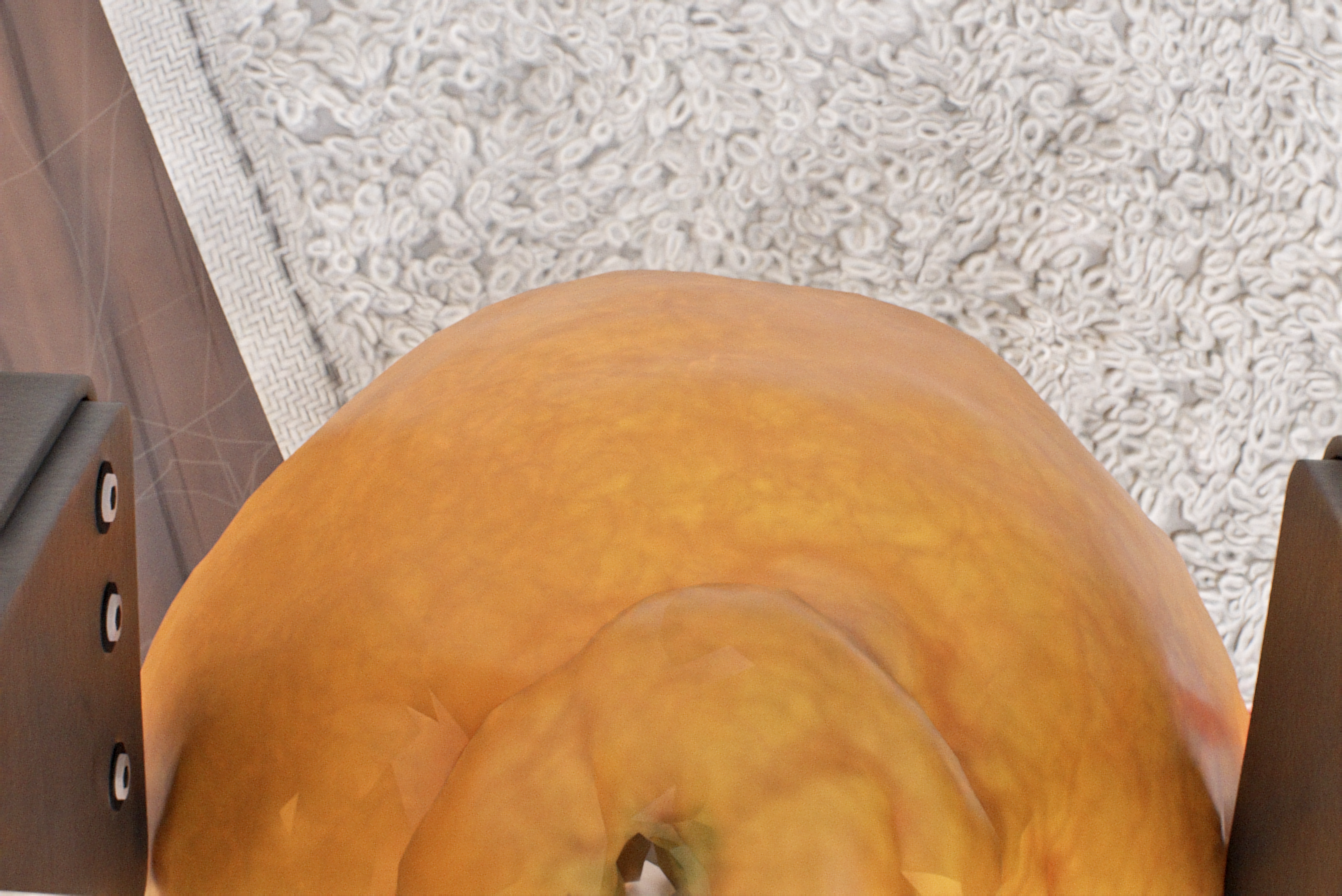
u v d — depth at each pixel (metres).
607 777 0.110
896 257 0.186
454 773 0.116
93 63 0.189
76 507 0.116
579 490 0.128
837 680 0.112
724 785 0.108
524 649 0.123
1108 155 0.186
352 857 0.124
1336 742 0.118
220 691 0.133
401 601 0.128
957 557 0.127
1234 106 0.186
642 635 0.114
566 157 0.186
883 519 0.126
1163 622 0.137
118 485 0.126
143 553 0.191
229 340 0.190
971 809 0.113
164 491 0.190
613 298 0.145
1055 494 0.136
